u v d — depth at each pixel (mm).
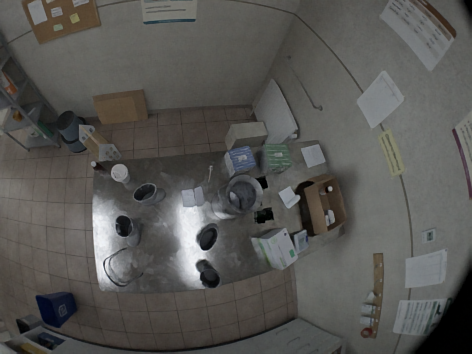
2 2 428
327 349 374
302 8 1012
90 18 957
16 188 1489
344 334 413
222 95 2092
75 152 1836
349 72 777
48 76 1289
